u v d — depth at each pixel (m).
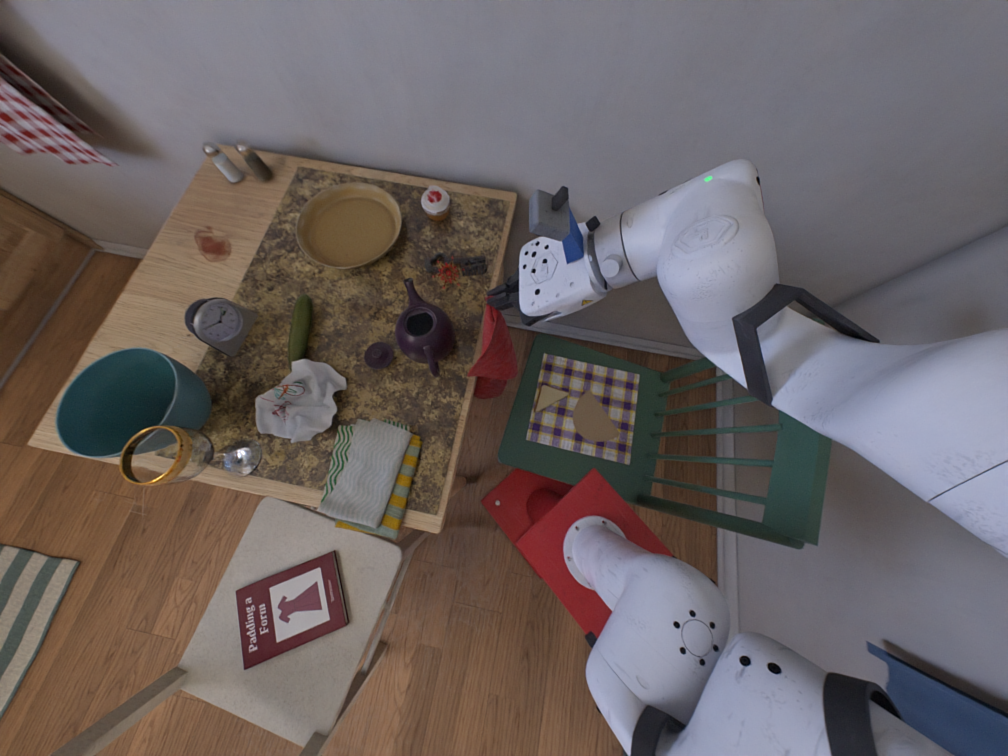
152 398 0.602
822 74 0.490
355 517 0.544
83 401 0.528
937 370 0.139
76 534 1.237
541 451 0.890
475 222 0.755
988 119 0.504
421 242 0.738
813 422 0.203
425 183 0.793
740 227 0.212
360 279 0.709
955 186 0.601
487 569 1.204
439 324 0.570
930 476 0.141
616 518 0.616
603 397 0.934
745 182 0.245
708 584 0.322
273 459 0.595
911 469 0.147
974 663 0.590
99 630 1.147
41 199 1.299
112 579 1.193
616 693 0.294
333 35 0.565
